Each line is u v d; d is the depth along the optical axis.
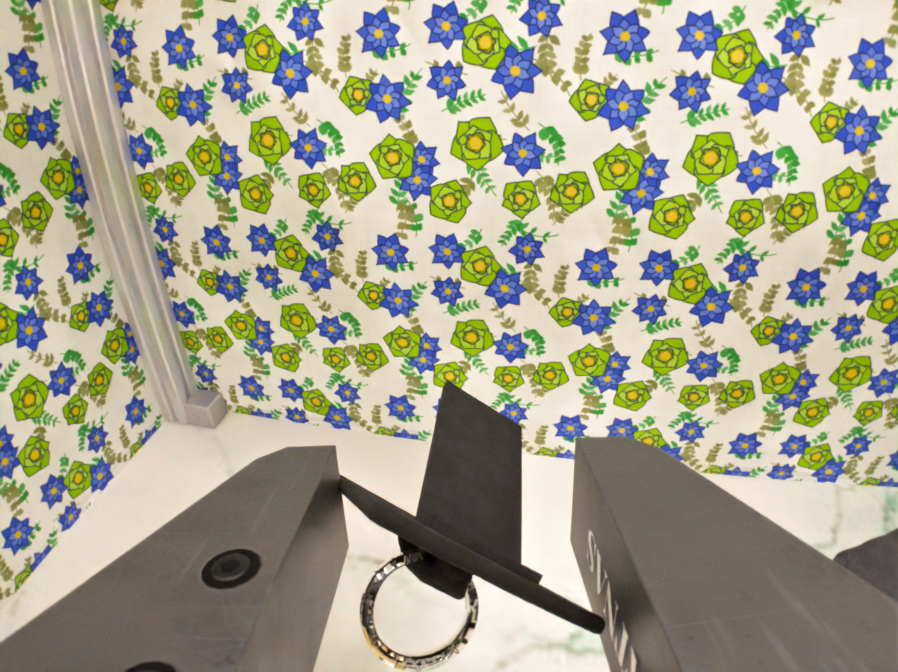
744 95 0.279
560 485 0.423
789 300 0.336
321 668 0.294
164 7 0.316
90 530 0.376
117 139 0.363
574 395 0.413
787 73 0.267
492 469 0.105
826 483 0.408
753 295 0.340
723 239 0.325
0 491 0.312
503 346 0.403
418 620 0.323
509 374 0.415
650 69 0.284
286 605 0.068
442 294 0.390
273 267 0.408
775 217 0.310
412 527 0.070
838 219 0.301
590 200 0.332
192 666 0.051
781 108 0.277
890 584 0.311
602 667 0.292
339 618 0.324
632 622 0.065
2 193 0.299
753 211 0.312
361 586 0.345
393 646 0.308
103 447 0.412
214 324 0.452
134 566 0.067
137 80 0.347
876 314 0.326
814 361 0.355
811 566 0.060
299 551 0.076
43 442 0.350
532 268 0.365
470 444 0.107
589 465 0.090
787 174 0.296
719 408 0.392
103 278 0.400
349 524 0.391
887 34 0.241
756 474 0.418
